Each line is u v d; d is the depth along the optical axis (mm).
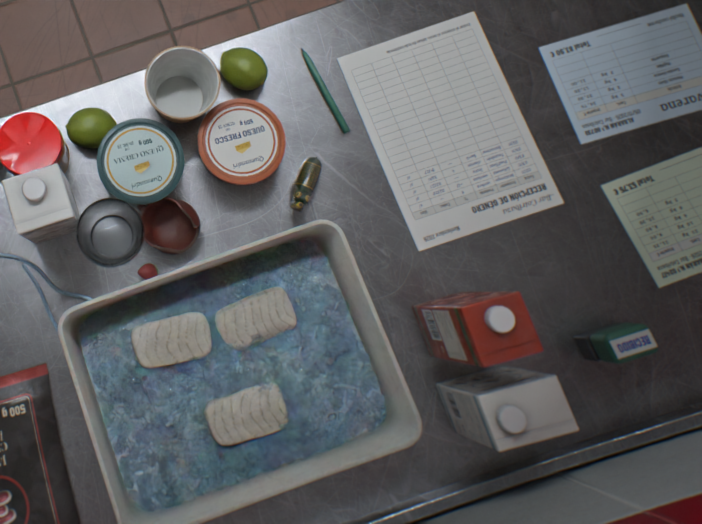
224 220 1367
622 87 1400
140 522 1243
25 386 1312
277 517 1289
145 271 1329
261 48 1418
